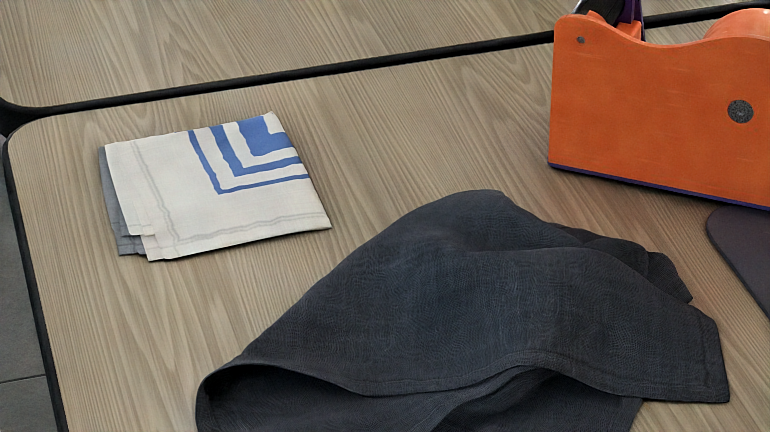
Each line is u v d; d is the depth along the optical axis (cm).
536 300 91.4
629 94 102.2
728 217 102.4
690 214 103.2
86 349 93.3
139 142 106.9
